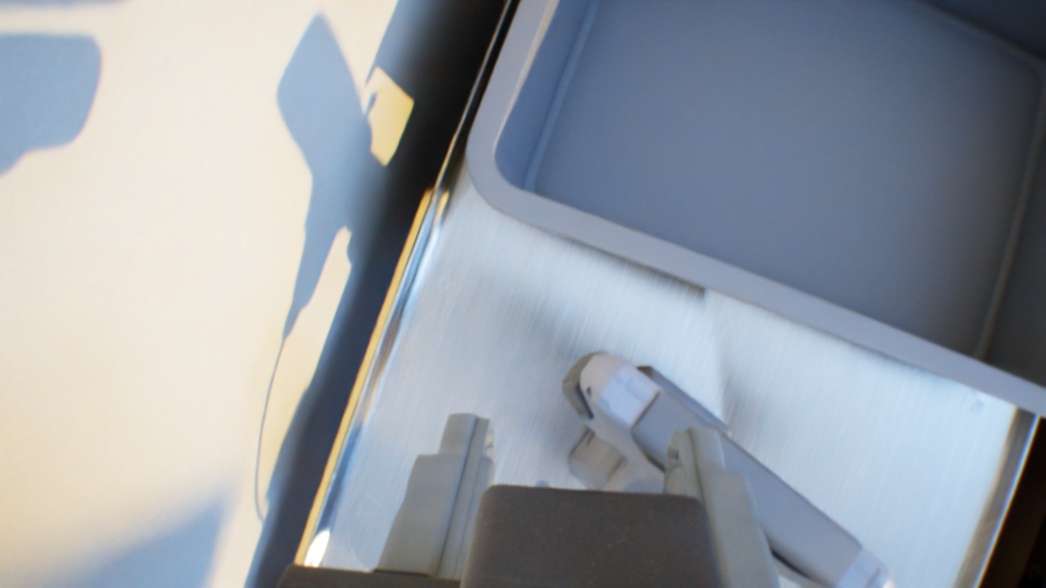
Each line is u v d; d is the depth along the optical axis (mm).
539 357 604
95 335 273
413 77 567
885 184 600
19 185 204
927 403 598
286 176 404
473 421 207
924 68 602
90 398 282
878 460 597
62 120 213
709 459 195
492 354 605
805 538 337
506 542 108
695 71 605
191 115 288
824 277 598
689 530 112
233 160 337
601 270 605
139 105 251
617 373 342
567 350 604
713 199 602
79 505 296
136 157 261
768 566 156
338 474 584
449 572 152
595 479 524
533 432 603
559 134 605
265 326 452
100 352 280
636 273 605
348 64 431
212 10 273
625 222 602
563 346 604
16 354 227
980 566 571
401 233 712
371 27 443
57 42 197
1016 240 593
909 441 597
